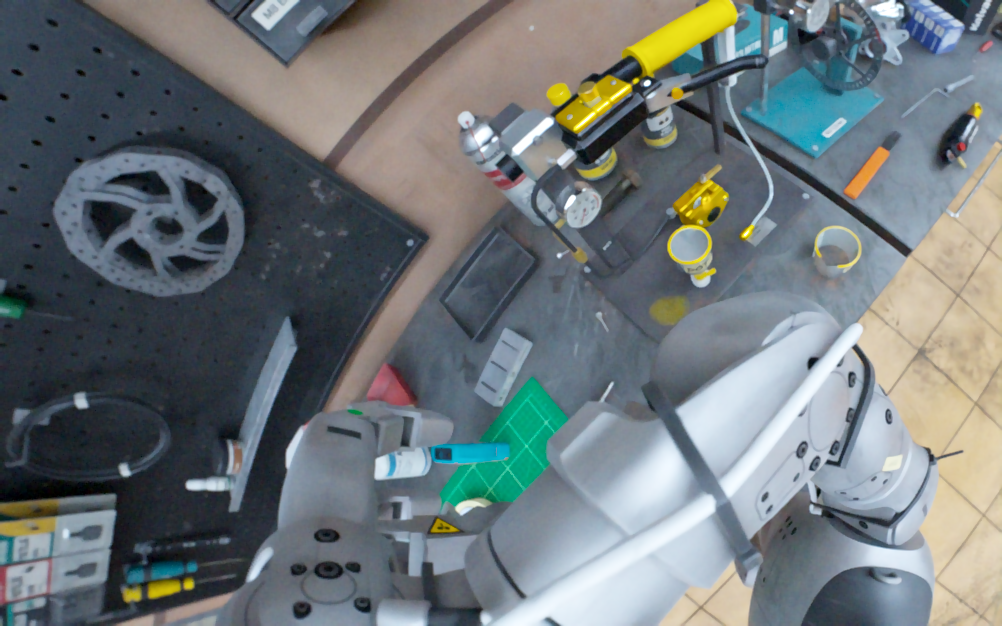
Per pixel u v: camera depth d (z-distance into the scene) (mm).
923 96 579
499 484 475
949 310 1435
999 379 1384
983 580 1251
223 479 234
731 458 92
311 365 365
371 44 204
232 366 231
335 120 228
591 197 331
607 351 507
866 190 541
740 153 547
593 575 59
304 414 383
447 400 500
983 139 562
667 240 523
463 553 124
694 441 87
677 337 137
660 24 514
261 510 335
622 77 241
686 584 93
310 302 320
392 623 53
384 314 477
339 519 70
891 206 536
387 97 268
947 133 563
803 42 607
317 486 75
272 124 164
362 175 308
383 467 381
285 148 186
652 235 476
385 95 264
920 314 1433
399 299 491
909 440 208
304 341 336
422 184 403
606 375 501
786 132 551
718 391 93
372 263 390
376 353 502
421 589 73
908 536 239
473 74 346
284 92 156
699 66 540
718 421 91
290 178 211
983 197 1525
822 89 568
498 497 472
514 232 544
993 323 1423
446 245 516
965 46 614
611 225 539
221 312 194
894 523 223
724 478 82
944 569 1268
